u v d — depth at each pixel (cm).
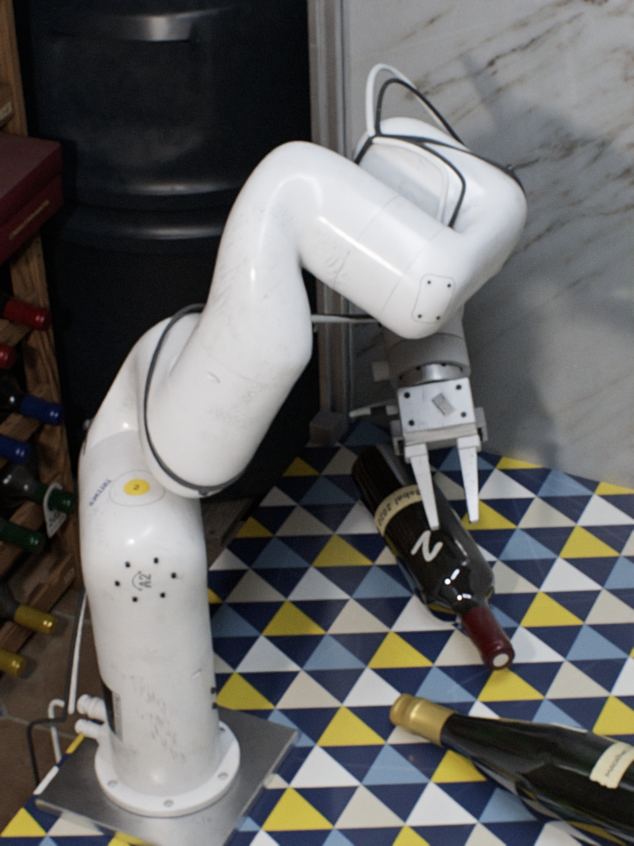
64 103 249.6
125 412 150.3
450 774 163.4
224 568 186.3
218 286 133.8
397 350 173.7
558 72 170.4
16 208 232.2
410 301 132.7
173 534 142.3
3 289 301.7
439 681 172.8
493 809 160.0
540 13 167.7
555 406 192.7
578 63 169.0
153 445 139.2
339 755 165.6
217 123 246.9
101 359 271.3
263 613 180.8
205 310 135.8
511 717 168.8
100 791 160.9
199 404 136.2
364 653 176.0
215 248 256.6
